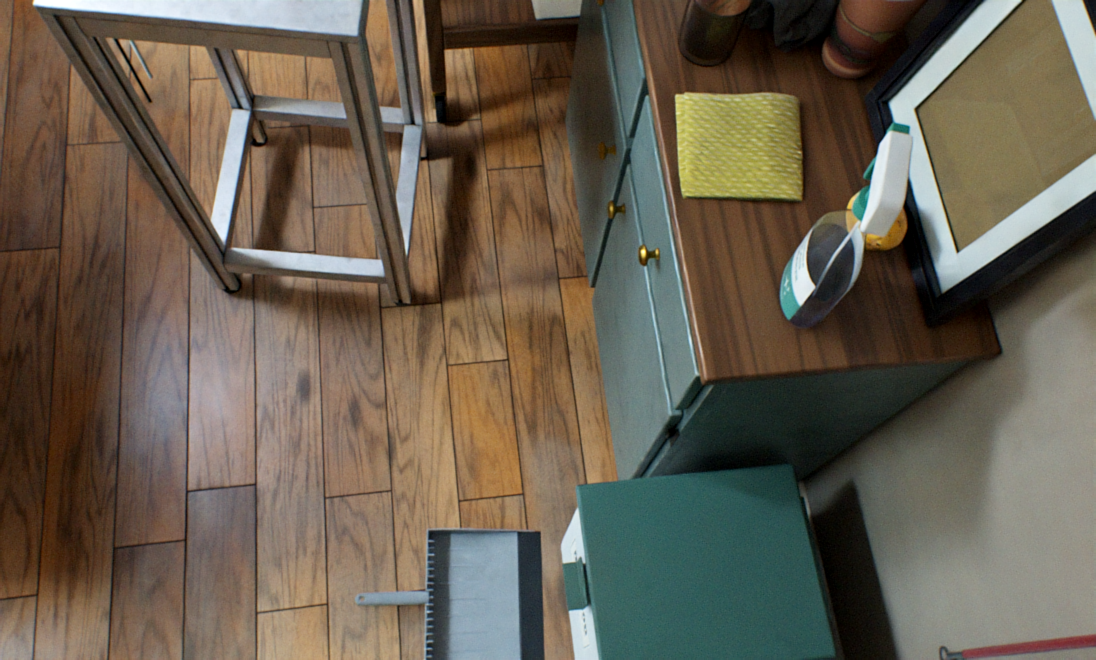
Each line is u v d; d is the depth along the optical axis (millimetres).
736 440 1392
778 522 1410
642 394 1448
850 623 1623
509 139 2102
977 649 1104
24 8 2150
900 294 1120
